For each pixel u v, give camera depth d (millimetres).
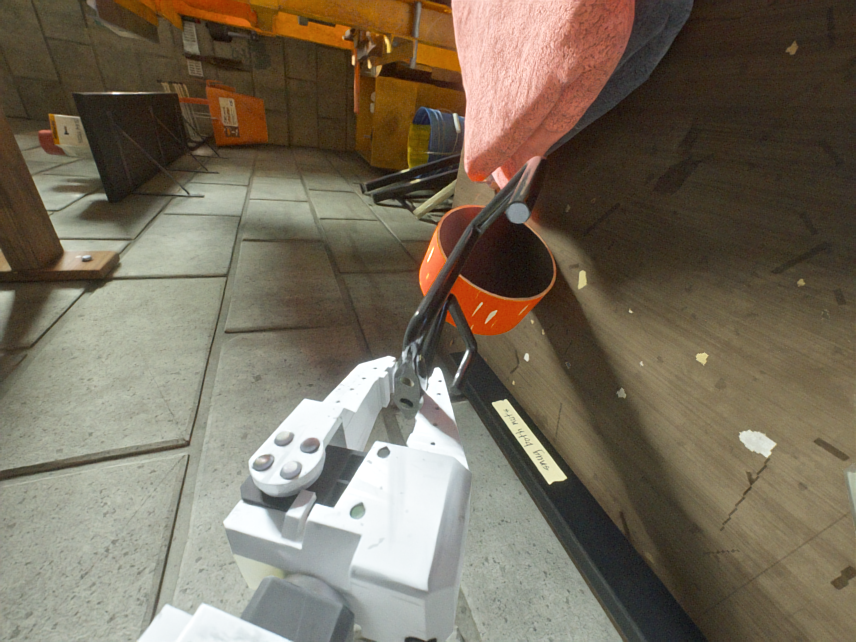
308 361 471
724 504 179
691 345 188
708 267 178
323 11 878
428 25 968
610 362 237
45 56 1855
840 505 140
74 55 1888
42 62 1862
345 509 92
